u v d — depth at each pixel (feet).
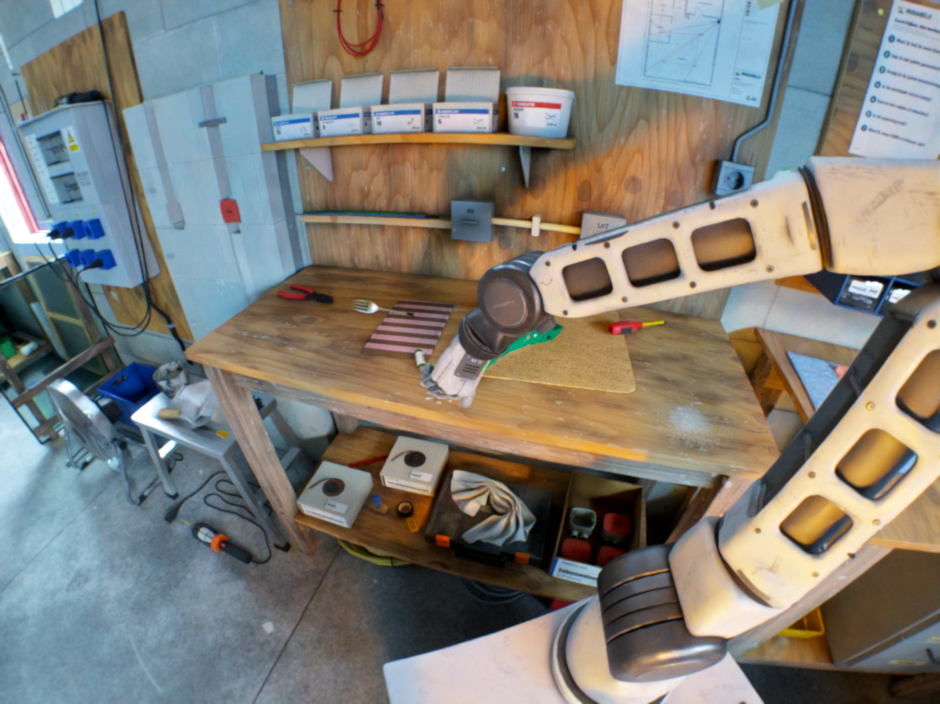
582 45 2.119
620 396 2.119
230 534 4.187
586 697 1.402
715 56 1.912
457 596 3.792
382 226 3.295
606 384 2.191
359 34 2.391
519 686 1.555
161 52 2.790
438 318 2.768
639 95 2.204
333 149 2.987
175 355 5.554
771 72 1.849
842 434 0.700
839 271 0.702
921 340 0.562
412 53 2.407
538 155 2.633
